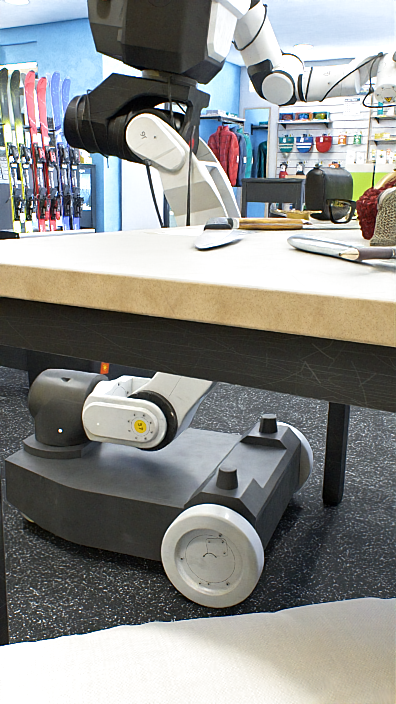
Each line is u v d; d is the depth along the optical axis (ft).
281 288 1.383
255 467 5.061
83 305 1.638
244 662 1.732
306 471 5.842
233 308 1.439
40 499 5.078
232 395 8.961
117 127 4.713
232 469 4.537
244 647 1.780
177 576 4.433
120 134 4.717
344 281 1.502
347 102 29.757
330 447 5.783
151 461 5.317
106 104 4.682
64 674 1.668
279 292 1.381
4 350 9.359
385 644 1.842
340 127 30.125
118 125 4.709
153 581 4.698
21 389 9.026
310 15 22.325
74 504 4.849
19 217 18.514
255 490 4.617
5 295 1.759
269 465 5.104
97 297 1.612
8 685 1.641
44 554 5.011
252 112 31.974
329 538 5.329
